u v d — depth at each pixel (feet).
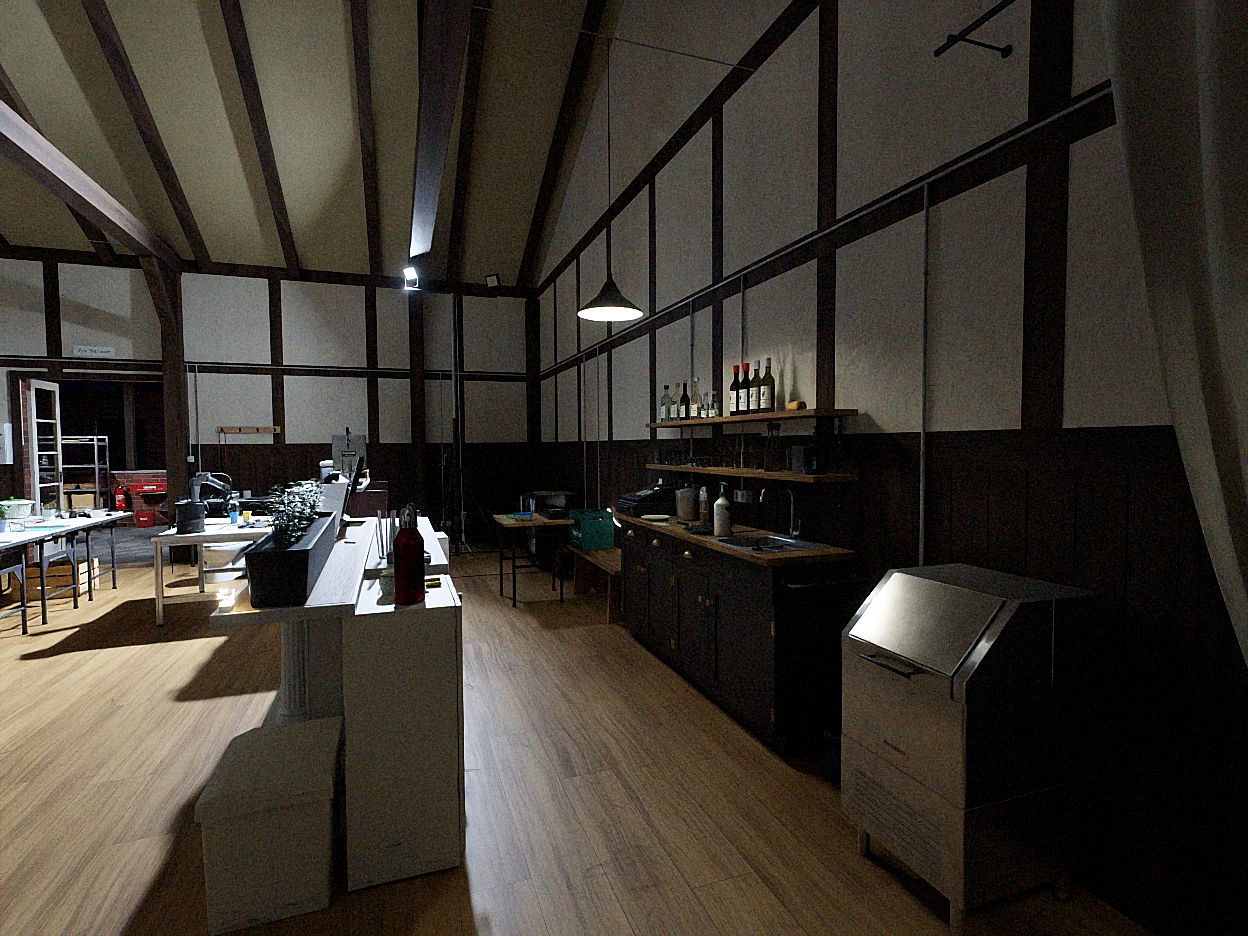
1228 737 5.338
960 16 7.659
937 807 5.875
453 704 6.742
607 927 5.993
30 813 7.968
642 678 12.324
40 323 23.915
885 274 8.887
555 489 27.640
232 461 26.227
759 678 9.453
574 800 8.122
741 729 10.102
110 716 10.800
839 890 6.469
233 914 5.978
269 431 26.598
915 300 8.388
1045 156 6.690
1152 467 5.814
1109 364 6.142
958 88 7.701
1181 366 4.829
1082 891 6.451
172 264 24.311
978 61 7.436
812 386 10.485
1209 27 4.563
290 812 6.090
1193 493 4.725
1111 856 6.230
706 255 13.921
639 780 8.592
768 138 11.559
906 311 8.538
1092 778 6.175
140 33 17.418
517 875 6.722
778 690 9.056
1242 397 4.433
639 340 17.818
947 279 7.901
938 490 8.097
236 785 5.985
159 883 6.662
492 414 29.819
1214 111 4.535
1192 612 5.555
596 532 18.642
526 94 20.725
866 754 6.753
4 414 23.651
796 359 10.886
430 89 12.227
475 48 18.662
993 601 5.933
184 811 7.965
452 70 11.614
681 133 14.964
